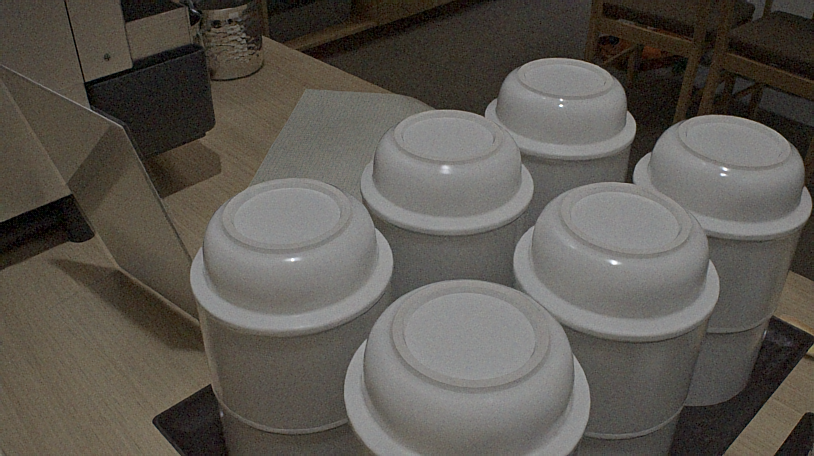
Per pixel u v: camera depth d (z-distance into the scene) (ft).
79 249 2.450
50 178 2.277
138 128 2.423
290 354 0.952
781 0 13.024
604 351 0.942
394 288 1.199
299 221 0.984
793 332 1.407
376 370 0.785
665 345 0.937
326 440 1.056
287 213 0.999
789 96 9.814
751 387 1.322
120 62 2.285
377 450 0.776
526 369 0.758
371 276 0.997
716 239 1.106
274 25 10.142
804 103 9.646
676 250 0.927
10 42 2.030
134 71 2.339
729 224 1.101
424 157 1.105
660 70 10.469
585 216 0.993
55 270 2.359
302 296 0.927
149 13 2.619
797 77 7.150
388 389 0.765
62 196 2.332
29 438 1.818
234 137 3.072
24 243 2.477
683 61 10.230
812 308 2.210
